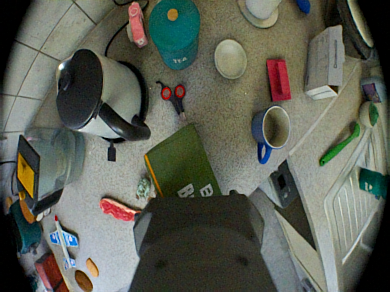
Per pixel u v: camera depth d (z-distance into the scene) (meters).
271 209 1.429
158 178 0.204
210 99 0.487
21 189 0.272
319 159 0.494
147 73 0.484
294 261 1.358
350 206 0.508
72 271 0.518
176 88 0.480
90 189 0.500
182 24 0.335
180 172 0.204
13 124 0.383
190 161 0.203
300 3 0.435
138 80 0.456
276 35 0.476
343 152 0.493
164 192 0.205
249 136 0.491
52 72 0.443
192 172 0.204
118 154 0.495
